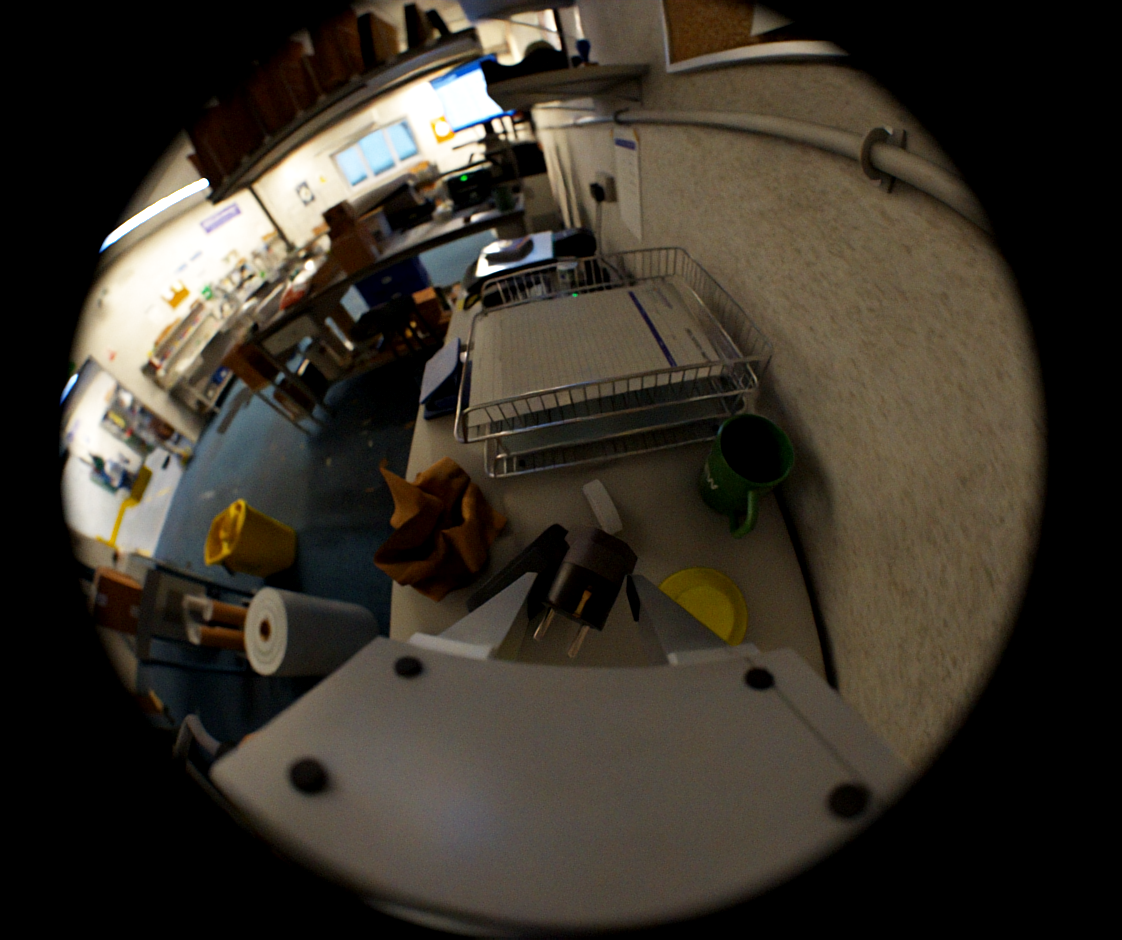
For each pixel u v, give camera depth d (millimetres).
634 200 582
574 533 159
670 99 254
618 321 368
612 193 714
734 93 152
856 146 74
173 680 929
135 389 1748
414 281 2318
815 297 197
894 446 145
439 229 1080
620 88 366
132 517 2716
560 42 480
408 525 305
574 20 327
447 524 349
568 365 341
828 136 88
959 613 74
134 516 2682
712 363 244
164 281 1948
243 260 3388
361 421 1863
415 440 467
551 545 265
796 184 158
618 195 695
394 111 3174
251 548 1098
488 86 268
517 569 257
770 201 201
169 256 1904
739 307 280
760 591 261
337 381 1868
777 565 269
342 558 1332
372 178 4312
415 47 523
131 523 2607
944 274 71
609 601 133
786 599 248
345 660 869
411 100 3072
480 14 265
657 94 273
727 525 306
